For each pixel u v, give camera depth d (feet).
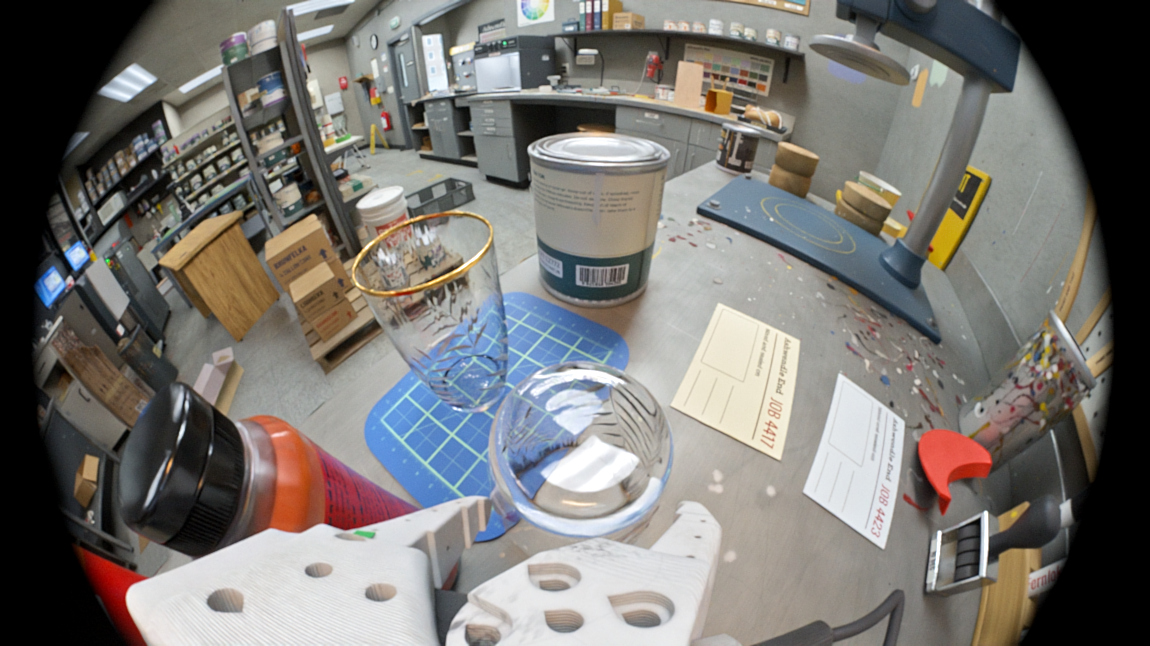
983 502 0.314
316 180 5.453
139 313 3.350
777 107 4.493
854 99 3.269
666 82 5.642
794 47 3.075
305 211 4.611
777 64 3.862
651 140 5.238
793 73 3.780
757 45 3.491
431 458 0.560
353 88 14.705
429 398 0.655
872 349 0.748
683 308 0.864
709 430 0.609
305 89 3.200
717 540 0.183
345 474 0.231
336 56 12.109
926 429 0.530
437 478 0.533
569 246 0.736
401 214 5.356
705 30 4.081
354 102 15.464
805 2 2.512
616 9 4.622
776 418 0.612
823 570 0.376
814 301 0.901
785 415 0.615
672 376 0.706
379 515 0.248
